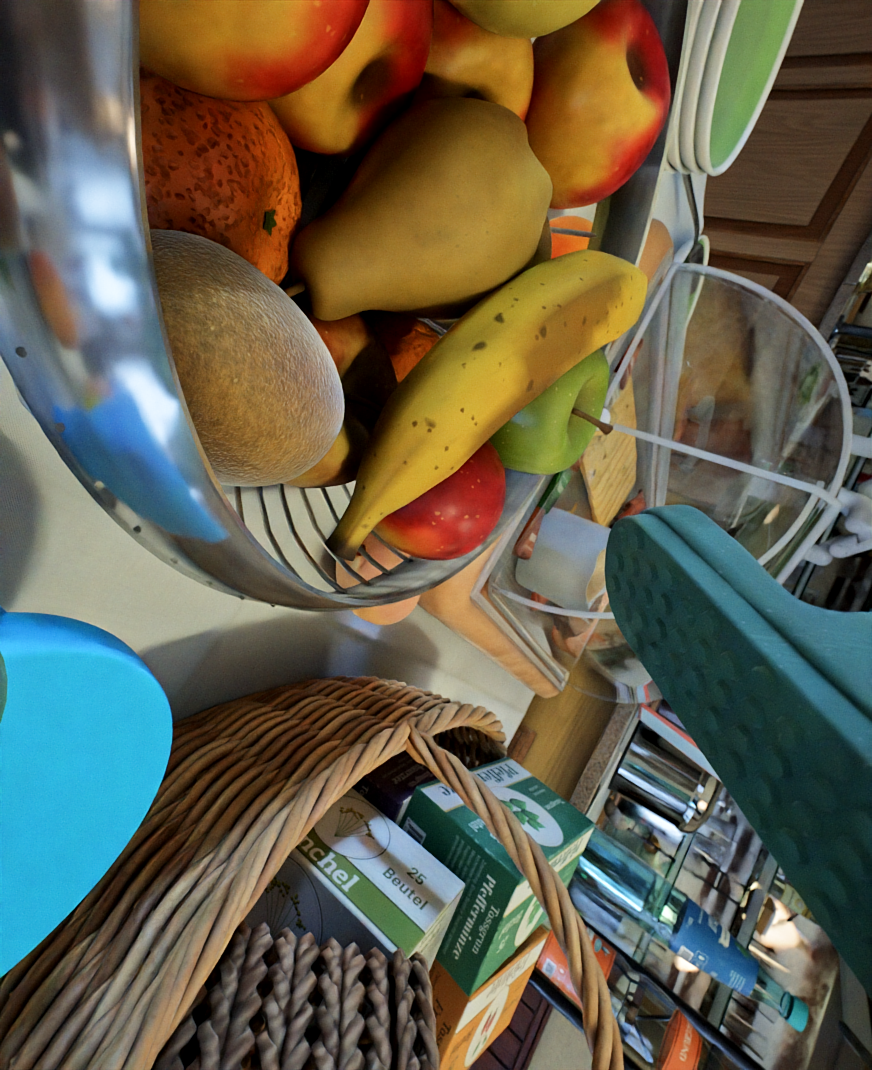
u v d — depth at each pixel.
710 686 0.064
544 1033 2.065
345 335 0.174
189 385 0.112
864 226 1.349
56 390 0.102
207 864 0.192
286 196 0.152
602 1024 0.231
